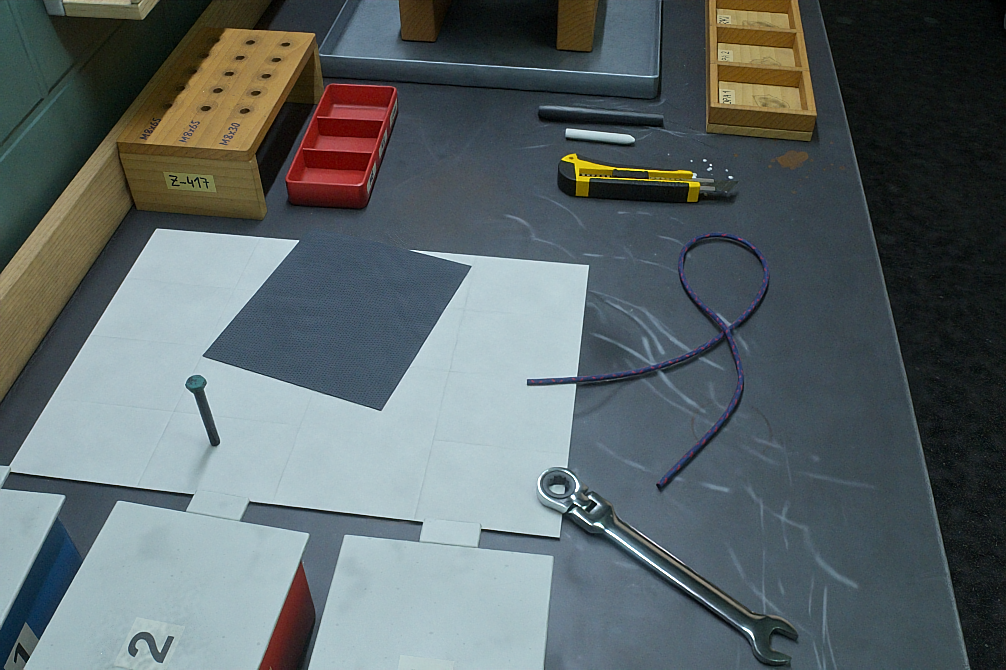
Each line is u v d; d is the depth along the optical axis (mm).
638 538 664
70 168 884
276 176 991
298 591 586
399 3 1157
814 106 1023
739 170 996
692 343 814
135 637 530
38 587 583
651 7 1257
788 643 617
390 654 524
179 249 901
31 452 727
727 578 652
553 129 1052
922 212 2350
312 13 1255
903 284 2158
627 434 743
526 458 723
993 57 2912
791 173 992
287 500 696
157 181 921
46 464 719
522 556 568
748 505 695
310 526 684
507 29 1213
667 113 1075
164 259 891
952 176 2459
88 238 876
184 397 768
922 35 3011
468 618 540
